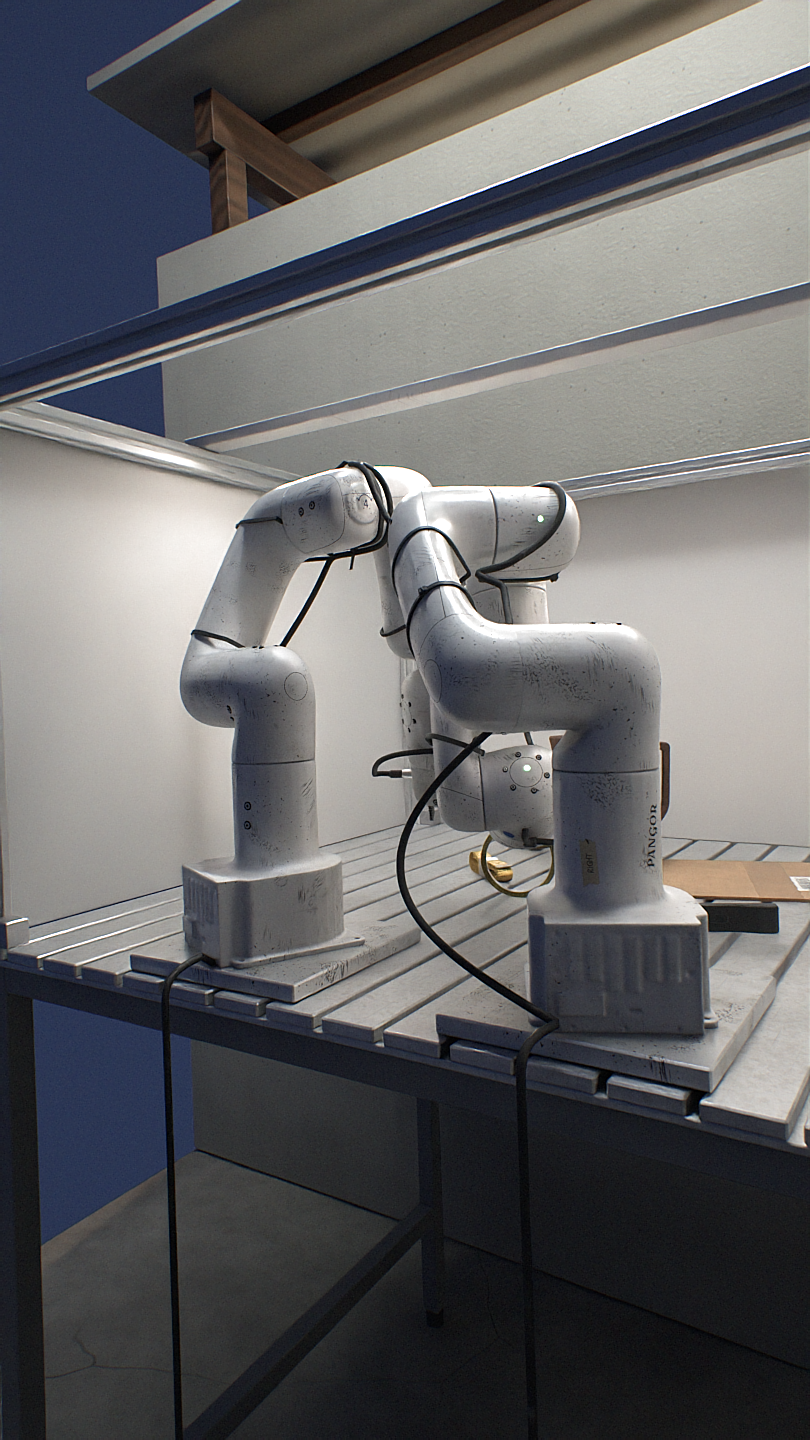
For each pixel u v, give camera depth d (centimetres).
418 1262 185.9
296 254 202.8
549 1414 147.5
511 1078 61.7
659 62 158.1
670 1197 165.9
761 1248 157.6
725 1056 58.4
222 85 221.5
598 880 65.2
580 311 167.6
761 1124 53.0
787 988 73.9
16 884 100.5
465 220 61.5
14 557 100.7
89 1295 180.0
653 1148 57.6
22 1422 96.5
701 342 156.1
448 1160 191.7
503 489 79.9
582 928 61.6
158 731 117.7
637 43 212.4
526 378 97.4
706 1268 163.0
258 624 96.5
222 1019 77.8
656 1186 167.2
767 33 148.7
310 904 82.1
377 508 90.4
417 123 238.3
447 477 184.4
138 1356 163.3
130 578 114.2
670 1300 166.9
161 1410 151.2
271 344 208.0
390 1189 200.3
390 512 90.9
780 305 81.2
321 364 200.5
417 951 87.0
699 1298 163.9
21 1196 96.3
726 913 90.3
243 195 222.8
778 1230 155.9
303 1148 213.6
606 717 65.0
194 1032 79.8
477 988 71.4
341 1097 206.7
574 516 79.8
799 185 146.9
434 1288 166.7
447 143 181.1
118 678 112.4
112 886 111.3
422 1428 145.5
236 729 84.2
